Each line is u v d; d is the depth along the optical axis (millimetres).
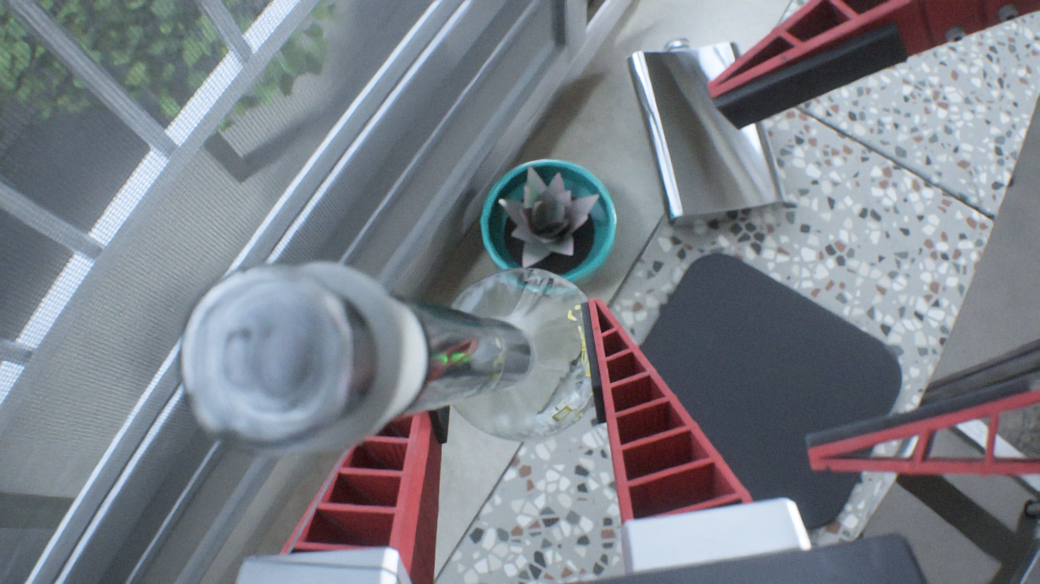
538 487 472
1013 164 516
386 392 68
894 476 1218
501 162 507
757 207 496
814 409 472
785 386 477
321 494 135
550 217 464
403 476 136
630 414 142
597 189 463
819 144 529
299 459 457
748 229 514
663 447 136
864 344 482
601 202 469
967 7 103
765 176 496
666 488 127
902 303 491
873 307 491
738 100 119
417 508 137
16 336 196
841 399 472
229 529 402
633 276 509
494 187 463
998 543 1291
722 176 499
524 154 541
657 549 108
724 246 511
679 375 484
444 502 473
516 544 463
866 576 86
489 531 466
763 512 110
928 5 102
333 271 70
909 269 497
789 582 88
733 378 481
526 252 454
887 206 512
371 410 68
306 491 481
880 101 537
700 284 501
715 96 121
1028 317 1415
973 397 91
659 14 571
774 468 463
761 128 507
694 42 561
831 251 505
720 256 506
